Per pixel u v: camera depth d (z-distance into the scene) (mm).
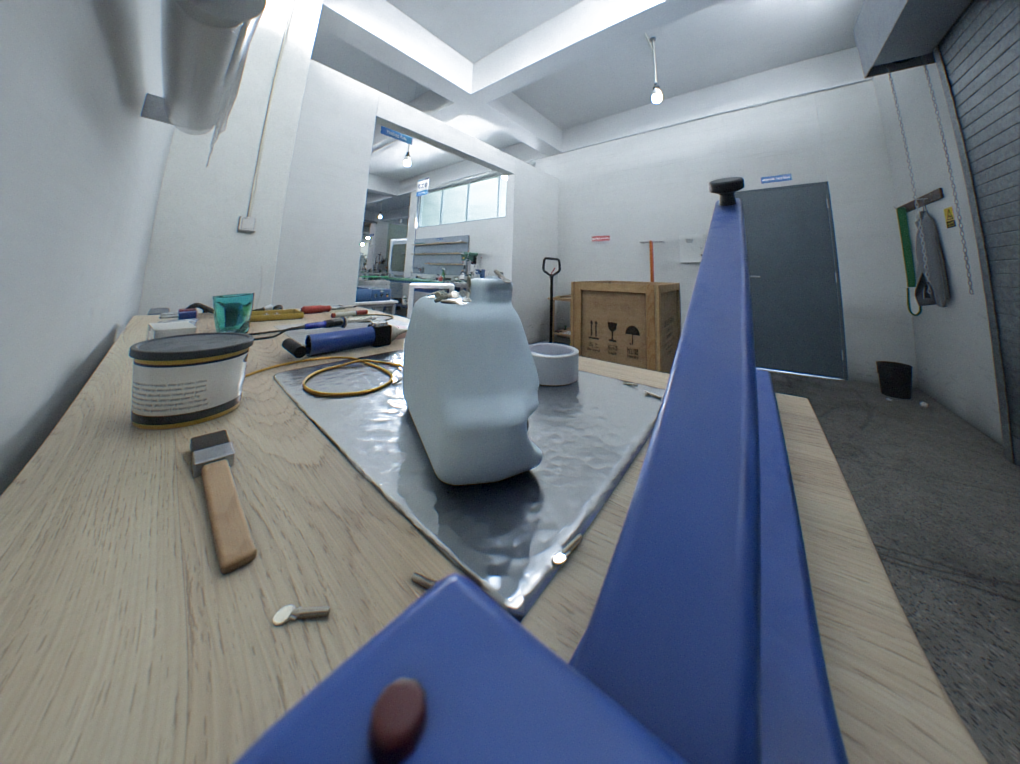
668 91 4017
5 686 101
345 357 568
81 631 115
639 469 267
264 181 1801
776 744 70
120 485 198
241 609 131
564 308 4798
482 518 205
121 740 89
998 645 669
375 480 240
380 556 171
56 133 250
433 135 3148
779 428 254
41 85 209
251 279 1716
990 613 732
